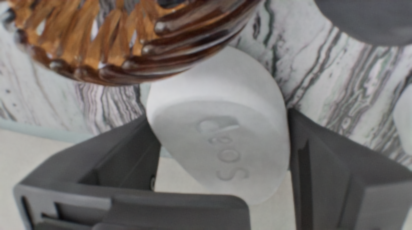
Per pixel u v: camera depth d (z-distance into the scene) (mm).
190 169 138
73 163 74
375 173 67
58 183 63
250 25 104
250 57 107
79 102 145
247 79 97
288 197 218
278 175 134
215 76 89
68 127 165
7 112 157
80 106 148
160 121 104
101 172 76
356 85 124
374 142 160
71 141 183
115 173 85
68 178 66
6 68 126
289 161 130
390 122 143
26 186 60
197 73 89
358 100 132
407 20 75
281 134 113
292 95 133
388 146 163
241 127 110
